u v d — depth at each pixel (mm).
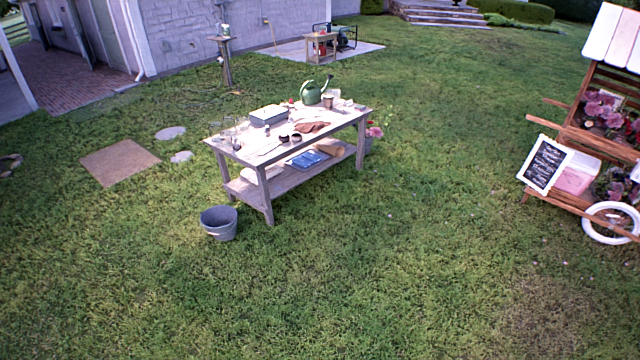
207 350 1903
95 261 2419
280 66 5856
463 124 4114
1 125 4535
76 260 2421
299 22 7213
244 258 2493
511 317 2039
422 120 4201
